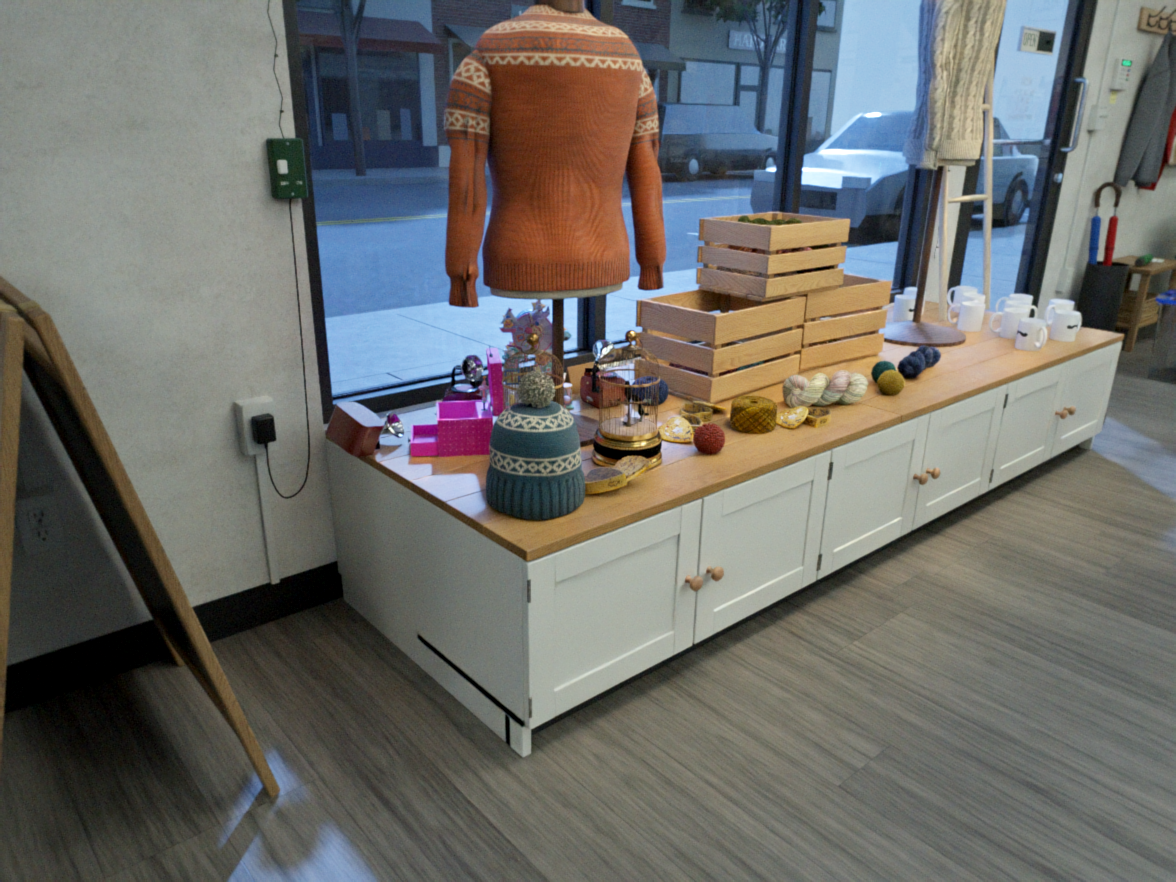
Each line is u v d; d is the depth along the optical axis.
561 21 1.682
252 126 1.769
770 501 1.958
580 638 1.661
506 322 2.133
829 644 2.049
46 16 1.501
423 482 1.771
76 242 1.623
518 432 1.572
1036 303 4.501
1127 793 1.605
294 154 1.810
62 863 1.416
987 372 2.638
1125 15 4.252
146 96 1.632
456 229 1.740
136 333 1.734
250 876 1.398
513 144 1.721
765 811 1.548
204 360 1.835
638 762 1.661
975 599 2.255
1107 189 4.694
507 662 1.632
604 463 1.849
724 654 2.003
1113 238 4.588
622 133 1.808
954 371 2.642
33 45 1.500
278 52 1.762
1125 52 4.368
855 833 1.503
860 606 2.213
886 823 1.526
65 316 1.645
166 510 1.869
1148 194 5.107
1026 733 1.759
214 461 1.908
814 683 1.905
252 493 1.986
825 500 2.111
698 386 2.296
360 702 1.817
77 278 1.640
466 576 1.680
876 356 2.798
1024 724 1.786
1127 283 5.172
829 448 2.049
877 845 1.479
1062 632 2.114
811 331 2.564
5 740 1.690
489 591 1.625
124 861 1.422
